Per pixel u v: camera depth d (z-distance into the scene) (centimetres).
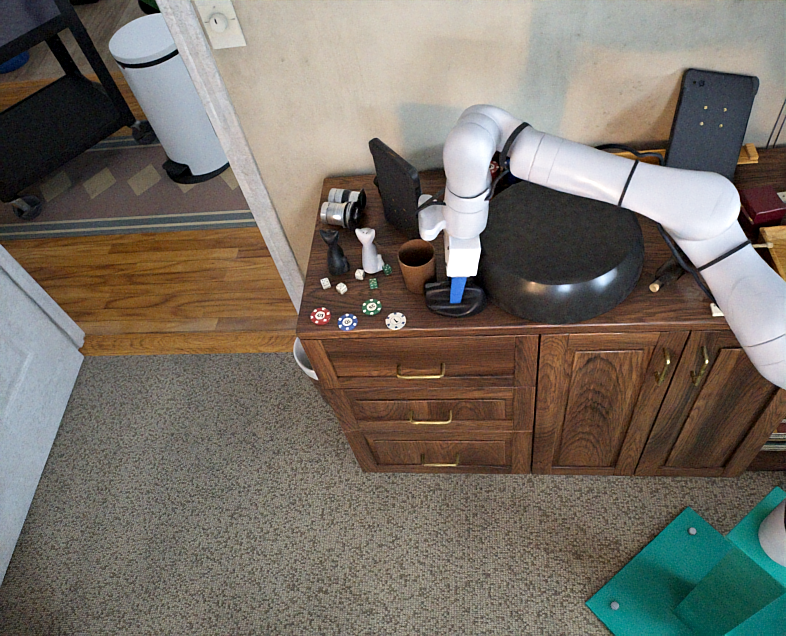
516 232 122.5
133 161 300.8
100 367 233.3
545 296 115.3
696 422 146.5
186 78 251.8
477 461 173.8
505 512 180.8
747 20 116.7
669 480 178.9
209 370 225.0
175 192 283.1
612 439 156.8
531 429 155.3
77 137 285.0
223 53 130.2
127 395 224.2
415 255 128.5
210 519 193.2
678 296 119.1
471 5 118.3
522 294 117.0
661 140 139.5
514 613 165.6
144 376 227.9
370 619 170.1
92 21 387.9
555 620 163.2
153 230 271.0
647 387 135.2
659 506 175.3
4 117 303.8
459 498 185.1
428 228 103.9
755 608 122.1
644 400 139.7
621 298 118.6
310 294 133.1
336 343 130.3
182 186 284.7
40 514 202.9
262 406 213.2
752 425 146.4
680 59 123.8
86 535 196.4
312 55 129.1
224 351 228.5
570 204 124.5
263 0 120.5
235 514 192.8
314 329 127.8
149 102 255.7
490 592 169.4
